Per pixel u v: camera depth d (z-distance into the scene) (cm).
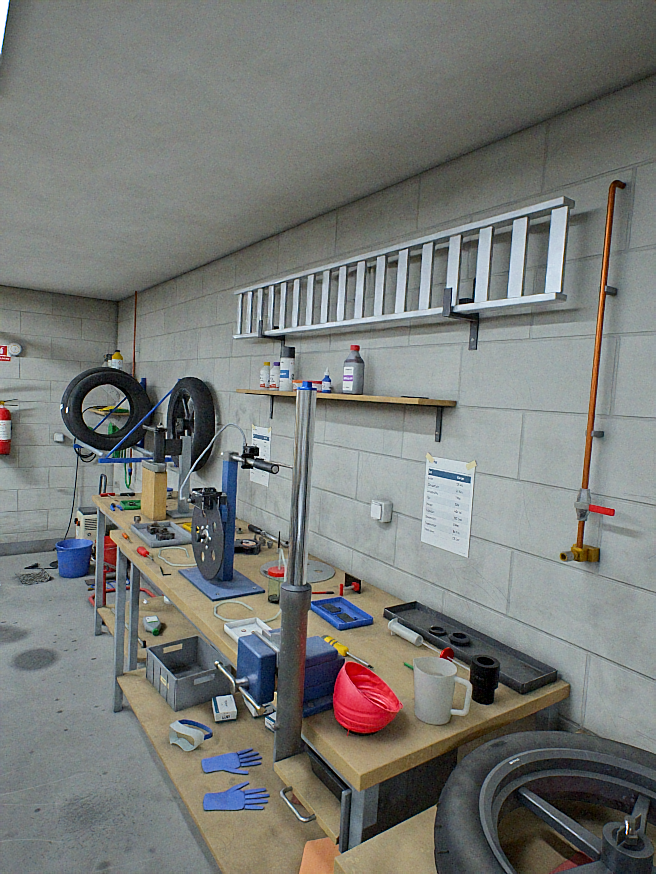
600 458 138.1
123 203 242.4
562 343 146.9
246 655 120.8
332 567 230.2
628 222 132.8
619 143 134.7
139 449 400.6
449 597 179.4
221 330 331.3
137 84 145.5
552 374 149.3
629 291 132.5
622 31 114.6
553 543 148.7
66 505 524.7
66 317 509.9
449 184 180.5
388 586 204.3
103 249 328.4
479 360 169.9
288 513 264.7
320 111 154.0
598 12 109.5
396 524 200.9
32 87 150.1
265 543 256.4
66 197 238.8
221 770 208.6
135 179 213.2
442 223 183.0
